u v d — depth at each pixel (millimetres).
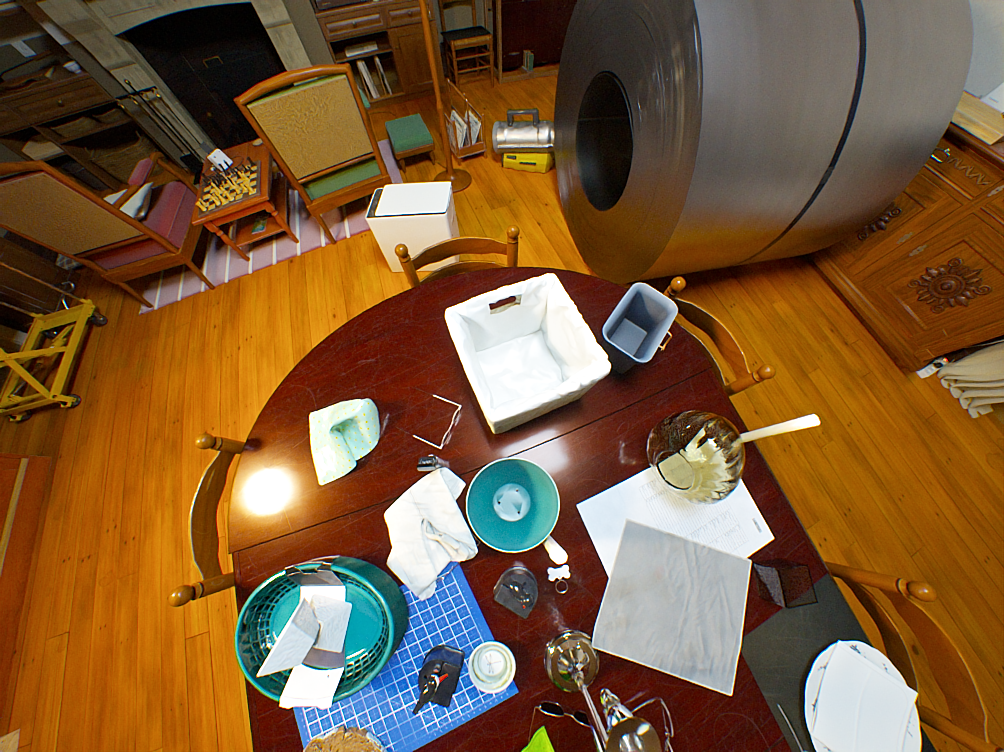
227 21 2037
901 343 1545
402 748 485
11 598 1099
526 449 728
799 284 1866
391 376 801
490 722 506
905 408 1505
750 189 918
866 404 1520
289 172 1506
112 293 1883
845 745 450
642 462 710
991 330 1187
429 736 493
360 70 2600
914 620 538
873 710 473
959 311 1282
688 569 610
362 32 2178
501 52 2654
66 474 1374
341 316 1764
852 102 788
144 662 1061
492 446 731
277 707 507
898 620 1100
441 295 899
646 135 1000
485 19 2628
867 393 1547
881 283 1560
